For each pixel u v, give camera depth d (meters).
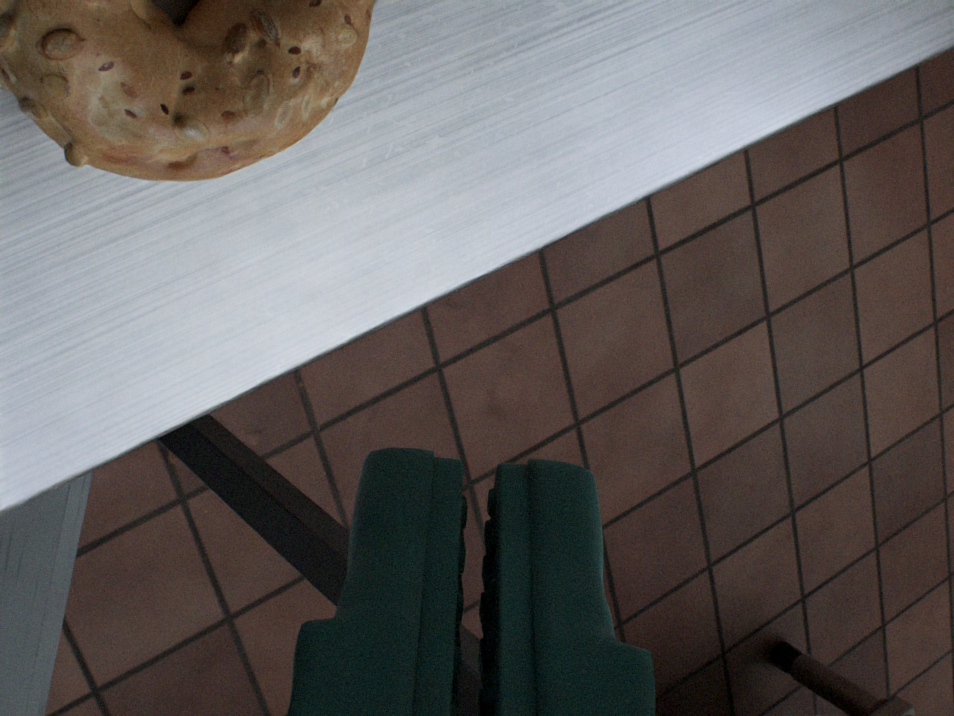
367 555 0.135
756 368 1.801
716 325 1.737
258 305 0.356
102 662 1.398
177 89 0.300
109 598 1.381
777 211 1.737
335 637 0.121
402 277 0.377
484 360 1.552
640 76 0.402
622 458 1.715
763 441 1.851
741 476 1.848
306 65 0.311
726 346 1.758
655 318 1.676
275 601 1.494
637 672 0.121
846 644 2.100
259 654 1.503
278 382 1.415
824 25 0.436
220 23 0.306
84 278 0.328
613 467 1.711
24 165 0.312
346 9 0.313
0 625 0.973
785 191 1.734
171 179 0.309
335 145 0.354
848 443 1.953
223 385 0.357
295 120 0.313
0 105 0.305
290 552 0.782
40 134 0.312
